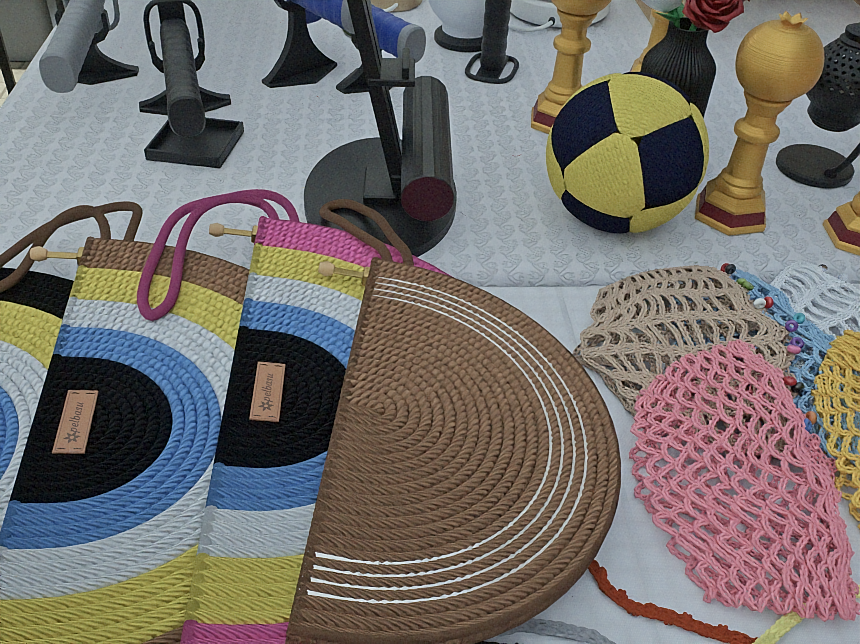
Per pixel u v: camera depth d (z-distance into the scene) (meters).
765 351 0.604
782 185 0.847
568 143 0.706
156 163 0.828
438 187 0.682
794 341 0.612
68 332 0.582
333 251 0.680
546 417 0.551
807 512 0.544
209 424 0.543
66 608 0.431
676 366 0.604
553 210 0.795
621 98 0.688
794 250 0.763
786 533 0.509
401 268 0.649
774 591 0.500
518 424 0.541
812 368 0.627
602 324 0.647
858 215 0.755
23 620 0.422
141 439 0.524
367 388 0.543
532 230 0.770
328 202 0.755
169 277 0.647
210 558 0.446
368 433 0.514
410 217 0.758
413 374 0.558
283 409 0.537
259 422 0.525
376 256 0.682
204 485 0.503
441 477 0.496
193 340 0.599
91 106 0.909
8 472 0.521
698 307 0.642
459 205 0.795
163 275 0.647
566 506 0.495
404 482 0.491
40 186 0.789
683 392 0.586
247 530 0.465
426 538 0.461
